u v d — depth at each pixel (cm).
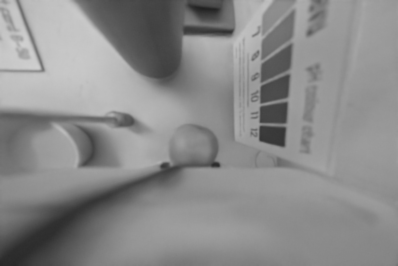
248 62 12.1
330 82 5.9
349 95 11.4
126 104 12.3
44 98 10.3
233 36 14.7
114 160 12.9
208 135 10.2
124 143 12.9
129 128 12.8
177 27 6.7
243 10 14.5
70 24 10.0
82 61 10.6
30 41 9.3
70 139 9.0
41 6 9.3
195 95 14.4
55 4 9.5
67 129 9.3
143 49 6.7
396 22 8.4
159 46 6.9
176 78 13.4
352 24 5.0
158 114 13.5
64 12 9.8
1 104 9.5
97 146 12.1
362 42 10.0
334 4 5.5
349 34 5.1
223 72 15.1
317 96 6.5
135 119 12.8
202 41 13.6
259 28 10.1
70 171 6.0
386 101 9.5
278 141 9.5
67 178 5.1
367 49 9.8
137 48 6.6
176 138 9.3
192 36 13.2
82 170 6.2
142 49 6.7
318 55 6.3
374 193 11.2
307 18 6.6
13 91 9.6
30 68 9.6
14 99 9.7
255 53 11.0
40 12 9.3
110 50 11.1
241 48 13.0
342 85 5.5
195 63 13.8
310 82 6.8
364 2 9.5
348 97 11.5
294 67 7.6
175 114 14.1
